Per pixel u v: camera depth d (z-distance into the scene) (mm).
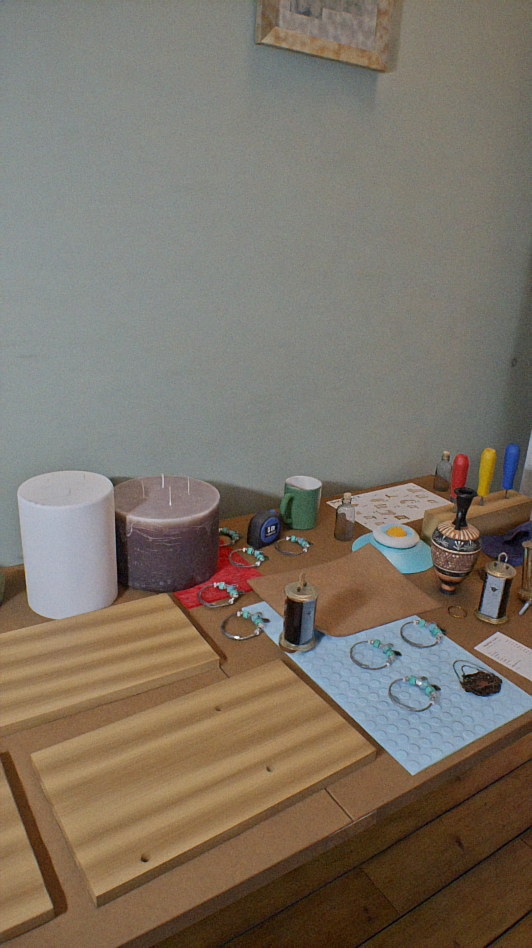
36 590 1036
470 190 1535
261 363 1379
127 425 1259
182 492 1188
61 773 733
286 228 1302
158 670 914
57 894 615
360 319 1485
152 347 1233
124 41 1024
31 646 946
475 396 1799
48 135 1012
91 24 989
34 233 1051
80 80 1009
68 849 662
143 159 1105
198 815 692
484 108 1474
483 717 879
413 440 1719
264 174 1236
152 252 1170
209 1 1072
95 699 857
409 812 1603
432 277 1562
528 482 1798
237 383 1363
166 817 687
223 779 740
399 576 1221
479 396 1808
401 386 1628
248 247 1271
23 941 569
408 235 1478
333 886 1406
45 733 812
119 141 1074
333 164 1310
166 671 913
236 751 781
